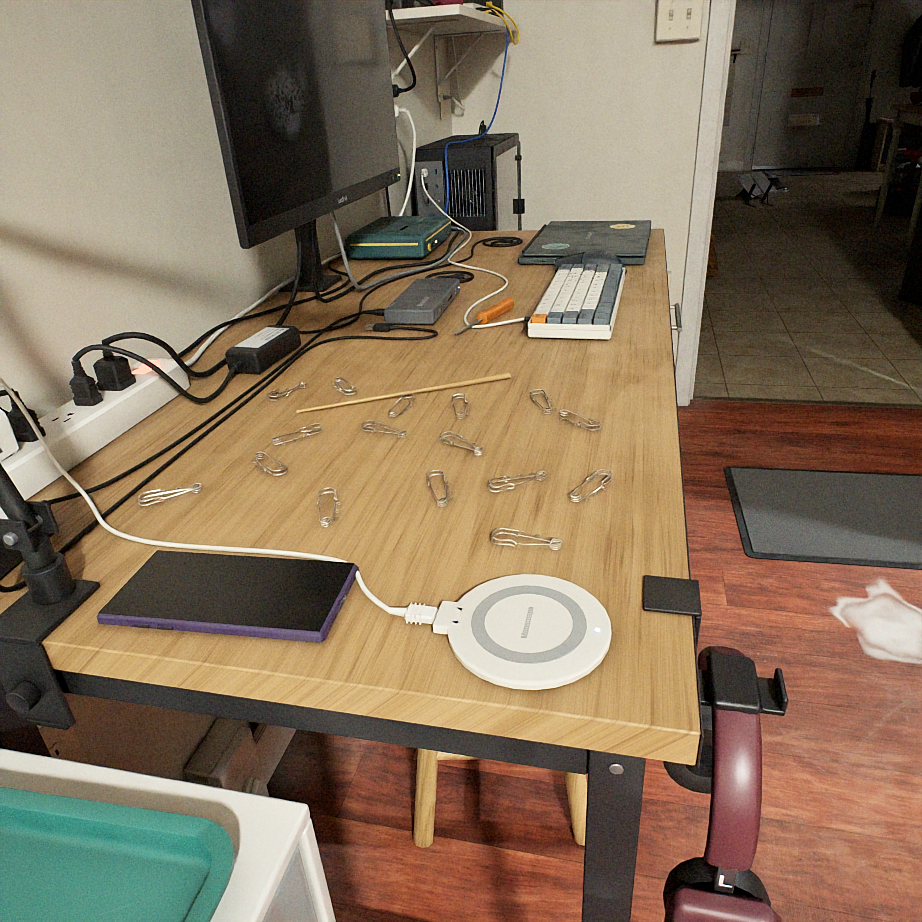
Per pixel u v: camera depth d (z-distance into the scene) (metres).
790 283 3.707
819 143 7.310
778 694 0.454
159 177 0.890
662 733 0.357
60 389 0.756
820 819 1.094
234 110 0.715
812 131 7.275
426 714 0.391
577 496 0.543
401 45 1.409
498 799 1.153
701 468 2.062
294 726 0.435
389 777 1.201
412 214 1.876
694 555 1.698
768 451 2.129
